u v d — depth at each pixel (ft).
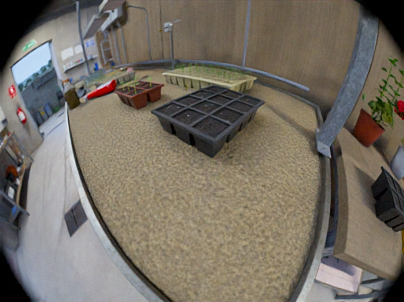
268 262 0.379
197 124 0.670
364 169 0.628
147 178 0.628
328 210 0.456
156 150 0.763
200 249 0.427
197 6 1.374
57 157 4.112
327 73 1.107
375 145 0.950
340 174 0.672
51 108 8.950
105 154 0.737
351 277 0.924
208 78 1.307
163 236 0.452
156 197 0.563
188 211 0.526
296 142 0.855
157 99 1.257
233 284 0.334
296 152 0.782
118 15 1.879
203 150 0.723
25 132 3.335
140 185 0.601
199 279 0.349
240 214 0.519
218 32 1.648
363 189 0.504
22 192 2.286
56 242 1.791
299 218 0.490
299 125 1.027
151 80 1.915
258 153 0.761
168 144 0.801
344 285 0.883
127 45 3.001
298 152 0.783
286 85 1.667
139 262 0.369
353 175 0.591
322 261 1.439
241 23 1.341
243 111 0.792
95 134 0.895
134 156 0.730
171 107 0.807
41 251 1.301
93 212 0.439
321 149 0.731
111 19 2.037
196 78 1.310
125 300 1.452
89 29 1.344
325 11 0.473
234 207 0.541
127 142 0.811
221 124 0.678
